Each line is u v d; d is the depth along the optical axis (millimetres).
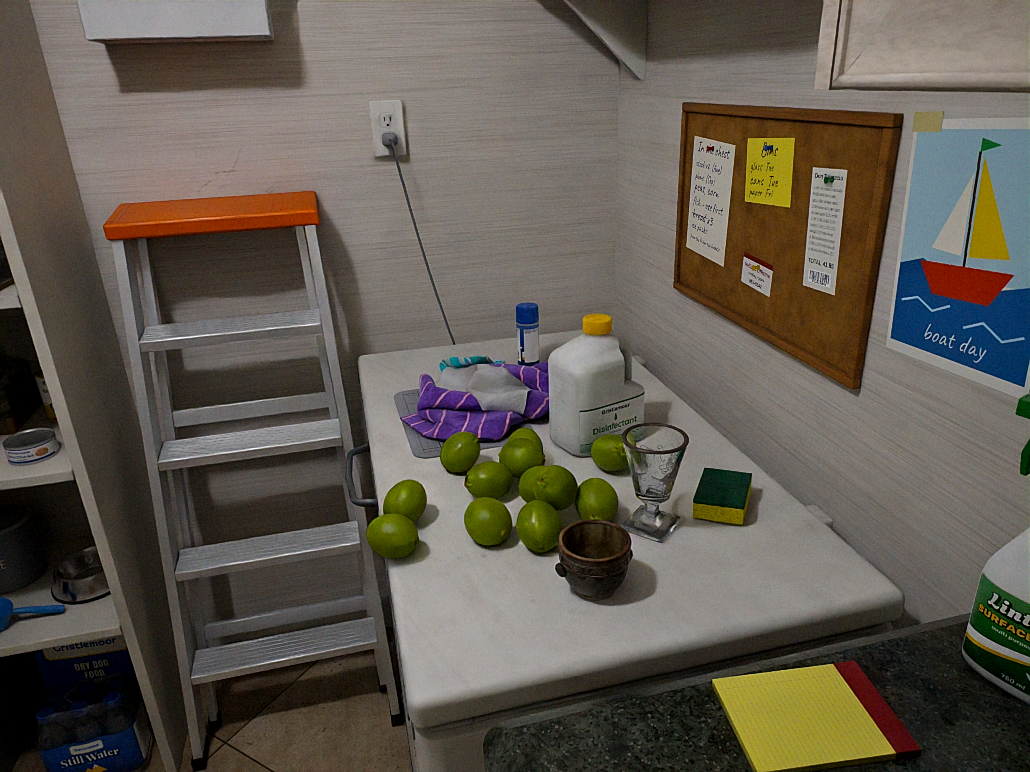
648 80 1549
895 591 886
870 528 1039
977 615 671
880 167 911
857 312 986
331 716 1809
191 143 1532
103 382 1509
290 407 1660
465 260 1770
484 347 1730
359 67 1558
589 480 1036
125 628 1491
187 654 1622
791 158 1091
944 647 716
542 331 1890
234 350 1713
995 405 809
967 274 821
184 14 1337
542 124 1697
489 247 1773
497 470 1080
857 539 1070
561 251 1823
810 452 1156
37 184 1301
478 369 1448
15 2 1310
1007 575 637
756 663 719
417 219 1706
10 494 1707
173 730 1671
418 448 1262
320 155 1603
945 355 866
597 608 874
